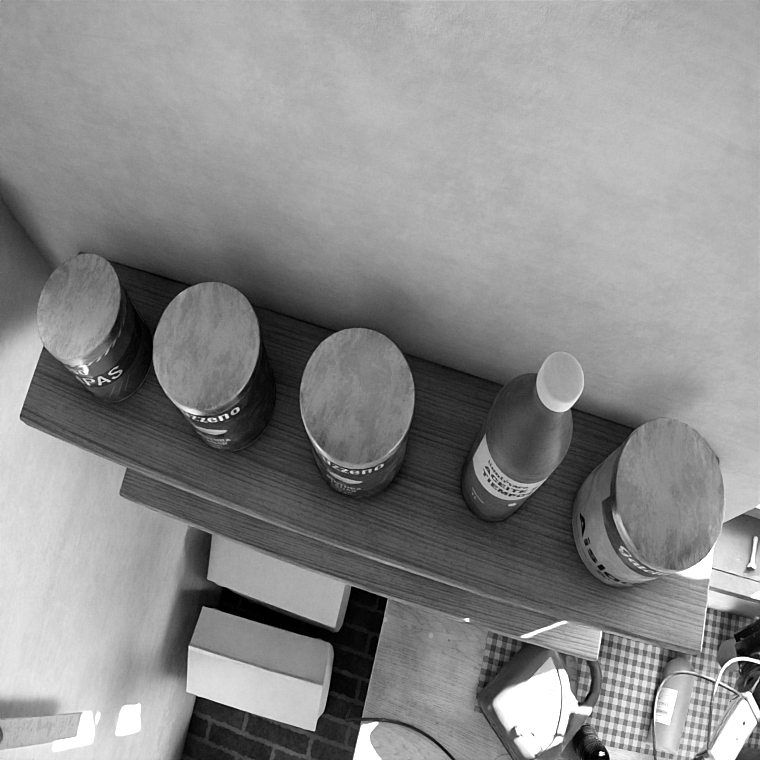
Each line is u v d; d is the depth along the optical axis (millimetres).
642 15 305
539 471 514
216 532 1046
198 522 1050
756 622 1211
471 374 746
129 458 711
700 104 336
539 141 411
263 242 637
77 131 558
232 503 699
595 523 620
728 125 340
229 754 2105
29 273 820
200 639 1712
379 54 391
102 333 625
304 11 378
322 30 387
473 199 484
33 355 870
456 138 434
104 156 583
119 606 1356
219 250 679
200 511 1055
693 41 304
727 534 1145
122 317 643
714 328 513
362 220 554
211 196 592
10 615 908
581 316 570
